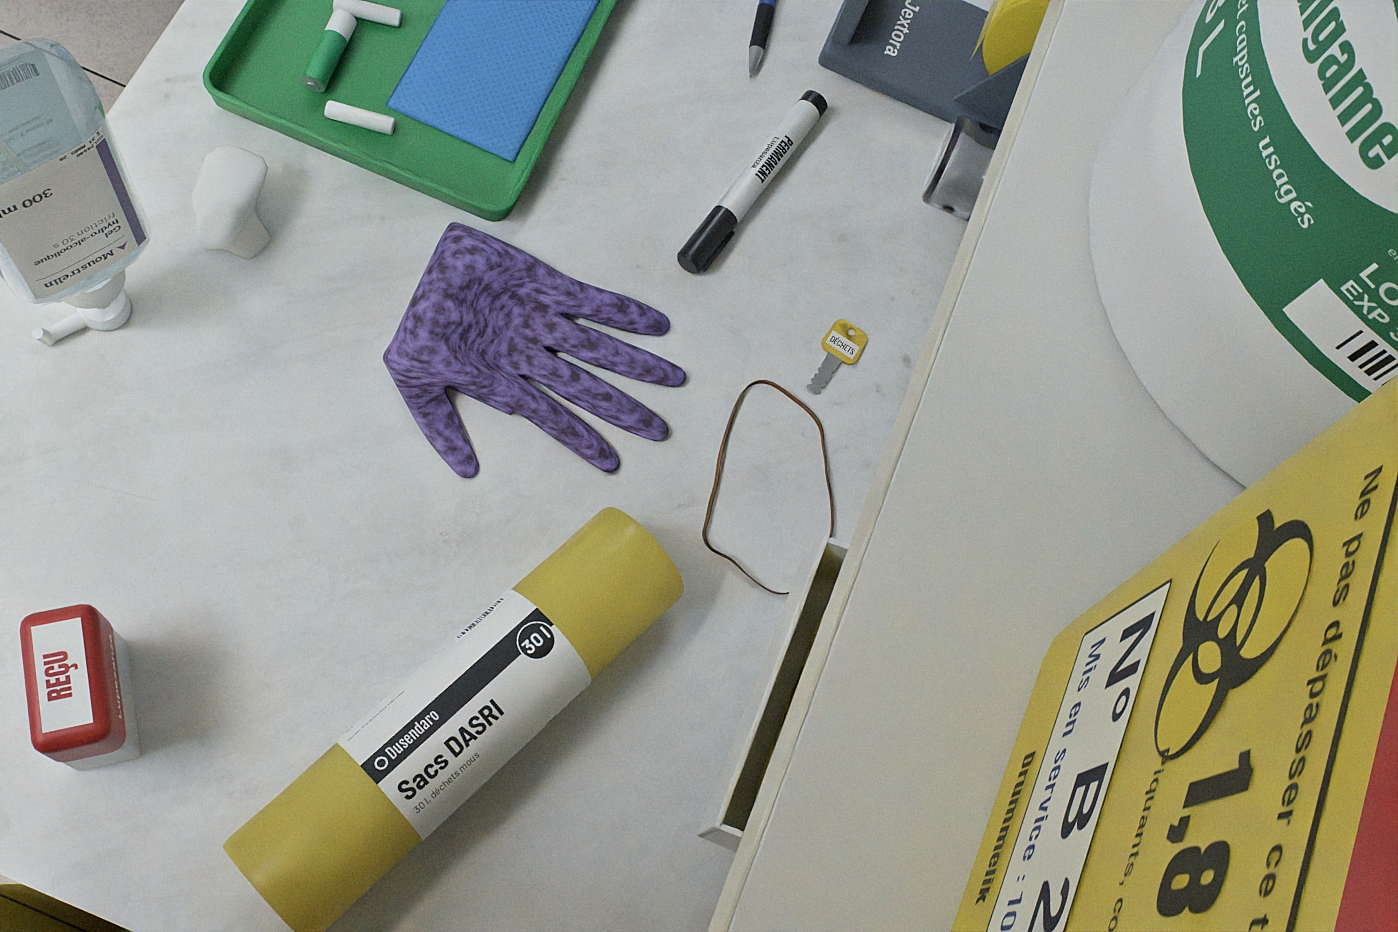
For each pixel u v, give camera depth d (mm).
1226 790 181
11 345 717
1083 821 228
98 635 607
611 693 707
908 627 302
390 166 767
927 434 318
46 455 701
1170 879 185
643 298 785
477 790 680
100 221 619
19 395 709
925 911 282
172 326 735
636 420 753
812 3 875
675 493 749
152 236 750
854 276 813
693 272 791
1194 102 291
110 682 609
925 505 312
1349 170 248
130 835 648
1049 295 336
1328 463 196
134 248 655
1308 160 256
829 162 837
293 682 683
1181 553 241
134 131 769
